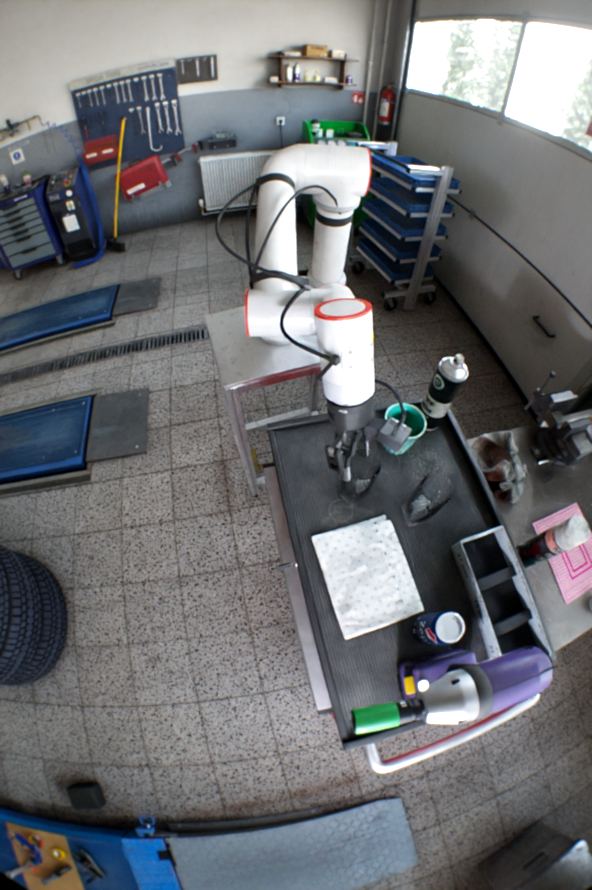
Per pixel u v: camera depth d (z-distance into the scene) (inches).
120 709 44.53
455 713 12.14
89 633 51.64
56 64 64.19
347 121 116.20
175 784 37.82
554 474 36.36
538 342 76.11
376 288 111.96
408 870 28.26
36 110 75.72
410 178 70.75
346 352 17.90
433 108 83.14
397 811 35.57
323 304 18.55
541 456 37.31
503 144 64.42
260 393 84.49
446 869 27.42
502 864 24.23
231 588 59.21
